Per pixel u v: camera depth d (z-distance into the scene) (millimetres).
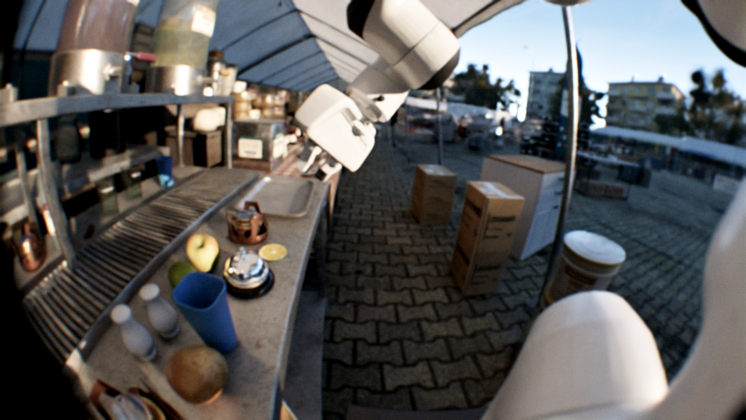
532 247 1849
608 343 76
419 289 1401
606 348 73
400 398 638
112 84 217
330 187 1037
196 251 281
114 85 224
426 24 289
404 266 1641
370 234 2040
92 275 107
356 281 1397
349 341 916
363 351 870
